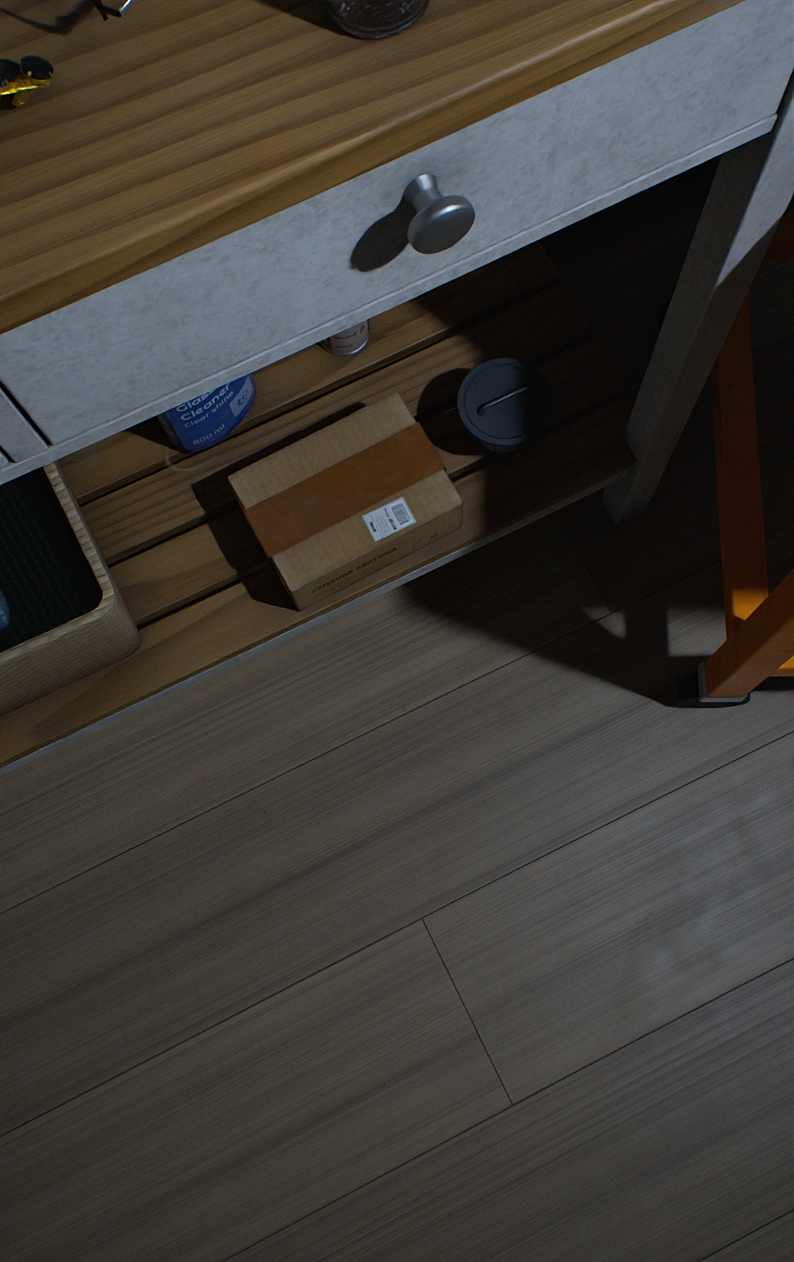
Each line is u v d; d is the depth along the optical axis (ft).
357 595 3.707
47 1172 3.854
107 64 1.648
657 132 2.052
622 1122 3.851
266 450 3.802
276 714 4.173
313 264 1.927
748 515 3.595
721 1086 3.869
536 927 3.991
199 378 2.082
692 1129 3.842
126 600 3.698
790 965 3.949
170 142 1.619
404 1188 3.820
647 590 4.248
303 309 2.034
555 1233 3.782
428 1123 3.861
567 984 3.948
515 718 4.153
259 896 4.033
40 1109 3.897
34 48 1.656
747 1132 3.837
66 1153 3.865
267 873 4.050
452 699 4.173
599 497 4.332
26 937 4.020
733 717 4.138
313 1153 3.849
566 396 3.823
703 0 1.688
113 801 4.117
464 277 3.926
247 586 3.701
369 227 1.907
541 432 3.818
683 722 4.138
